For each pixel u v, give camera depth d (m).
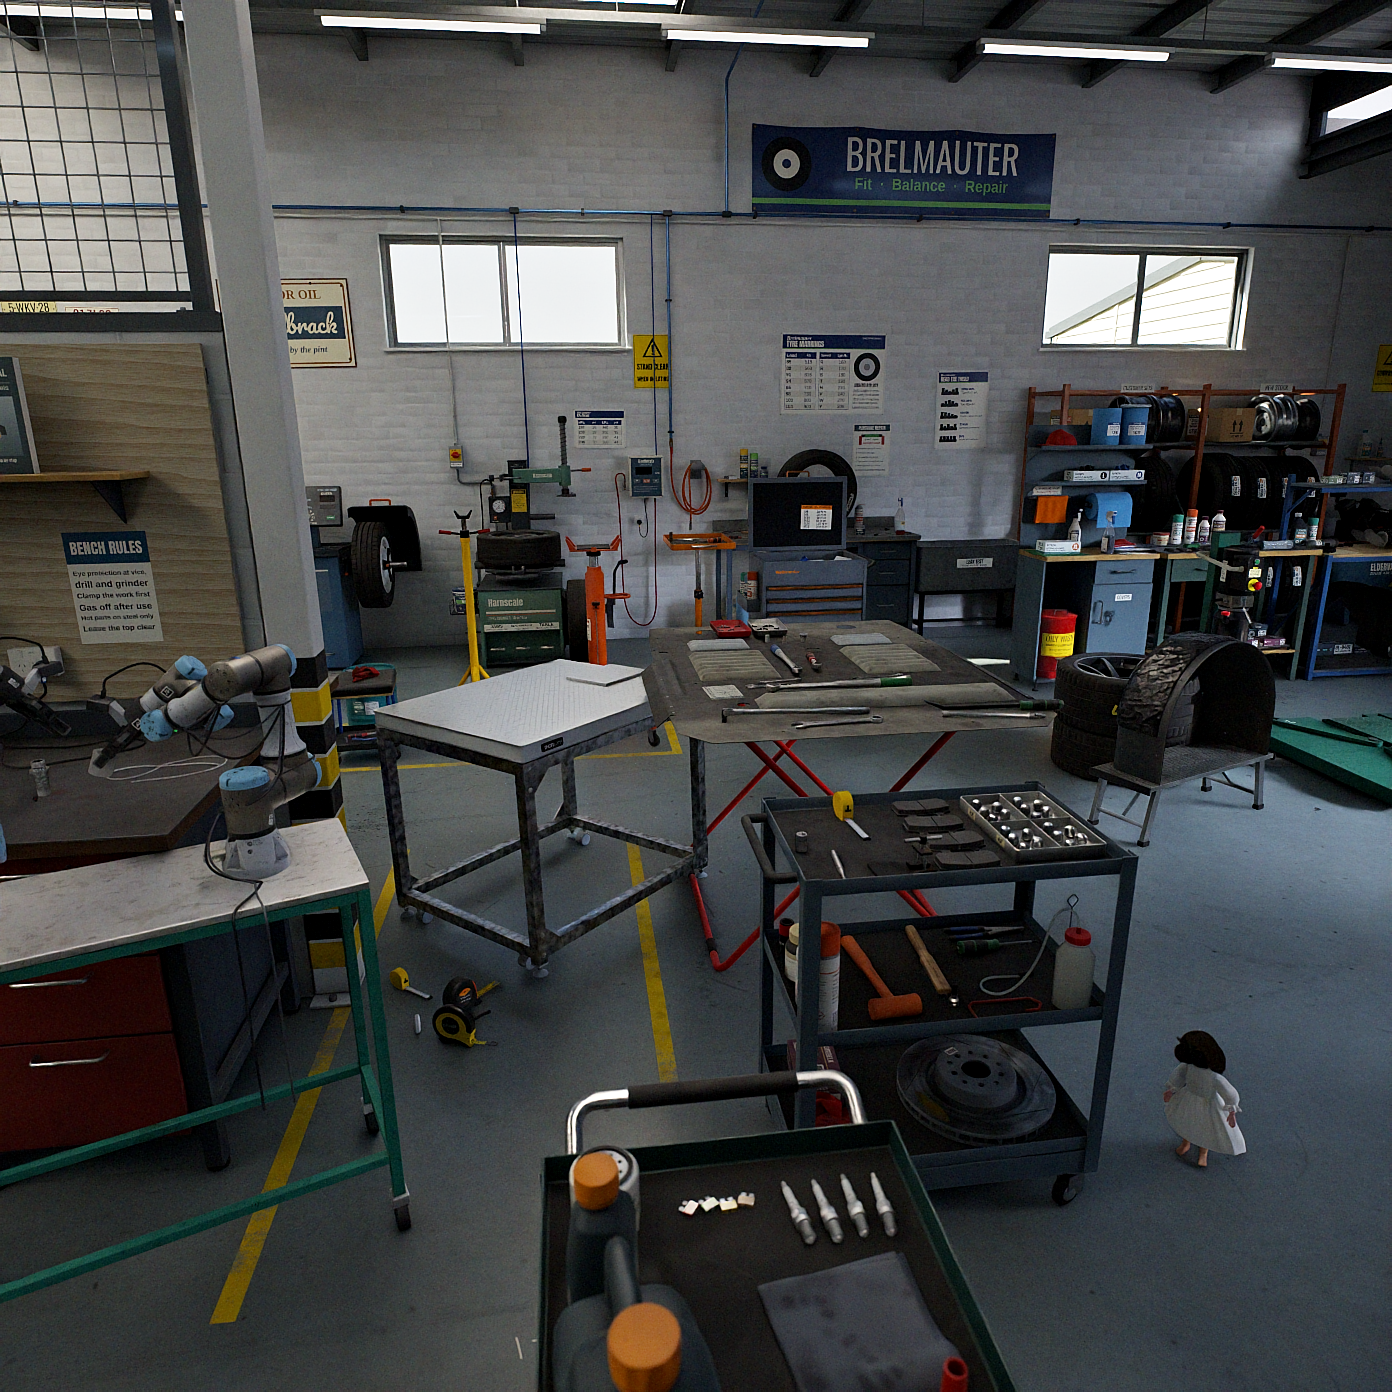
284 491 2.534
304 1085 2.262
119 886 1.854
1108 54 5.697
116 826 2.016
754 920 3.393
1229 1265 1.980
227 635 2.602
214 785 2.244
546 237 7.096
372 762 5.039
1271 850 3.900
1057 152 7.343
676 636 3.774
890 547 7.361
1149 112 7.353
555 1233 1.061
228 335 2.415
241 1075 2.599
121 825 2.021
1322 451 8.236
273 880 1.874
